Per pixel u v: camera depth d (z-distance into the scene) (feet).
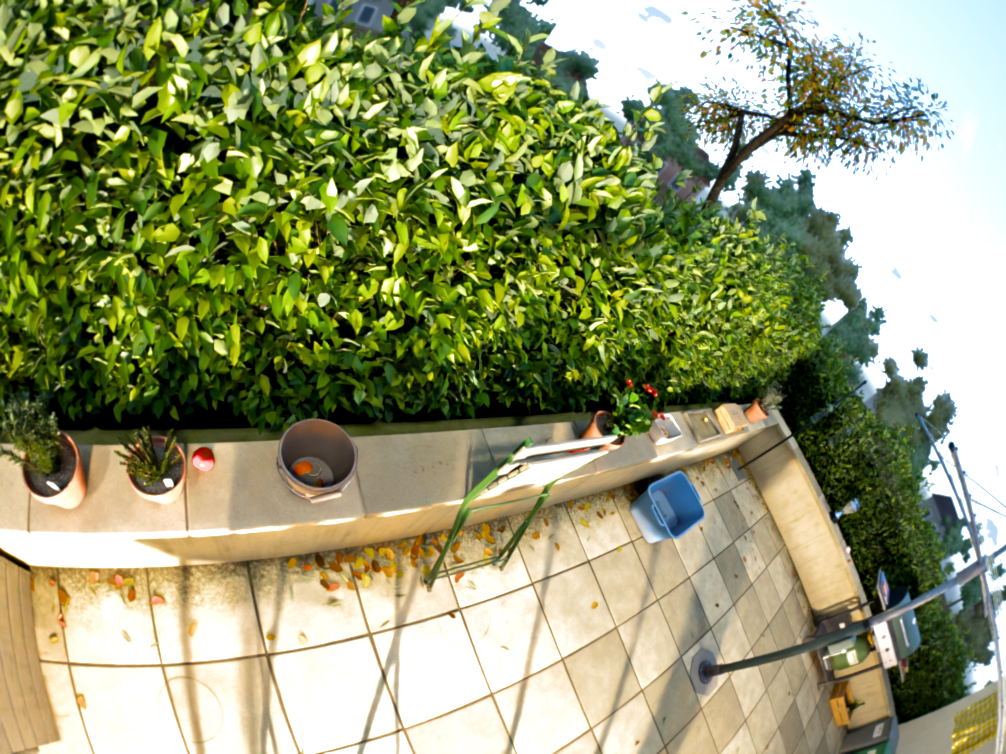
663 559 7.649
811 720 6.555
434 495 4.056
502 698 4.558
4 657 1.075
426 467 4.208
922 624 6.621
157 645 2.896
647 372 7.560
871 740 5.301
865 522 9.349
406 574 5.108
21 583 1.939
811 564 9.870
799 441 11.606
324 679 3.734
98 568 2.918
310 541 4.141
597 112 3.008
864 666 7.341
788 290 7.013
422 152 2.240
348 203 2.418
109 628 2.625
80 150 1.277
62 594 2.412
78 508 2.074
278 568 4.289
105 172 1.427
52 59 0.709
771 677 6.959
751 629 7.648
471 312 3.926
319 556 4.640
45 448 1.564
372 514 3.610
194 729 2.525
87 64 0.829
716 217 5.815
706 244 5.272
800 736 6.049
